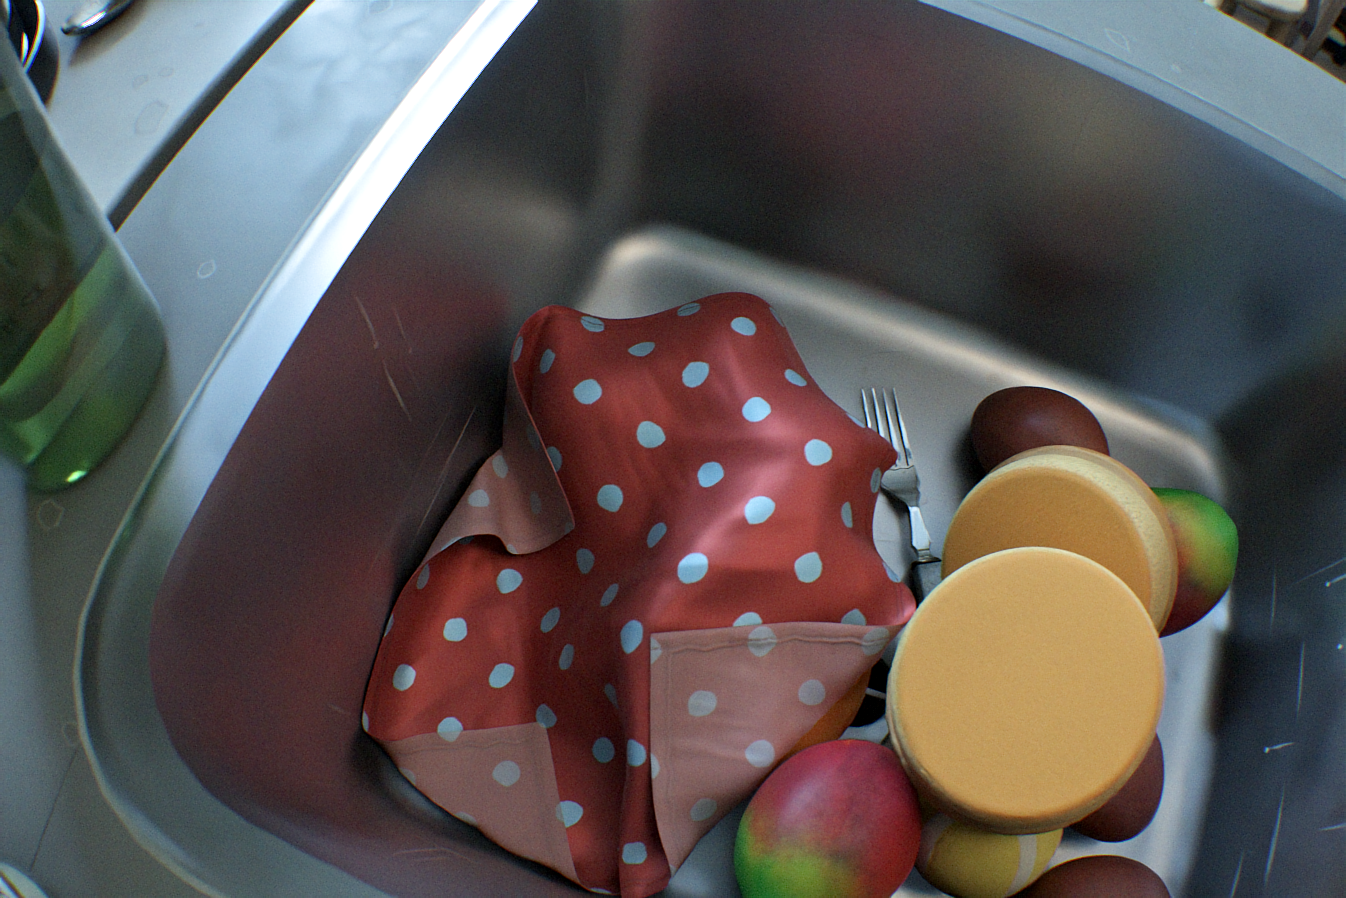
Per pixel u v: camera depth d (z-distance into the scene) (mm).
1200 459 458
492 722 377
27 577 206
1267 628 374
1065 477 338
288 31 304
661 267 487
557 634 382
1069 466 339
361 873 187
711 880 354
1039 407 400
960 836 315
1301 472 388
